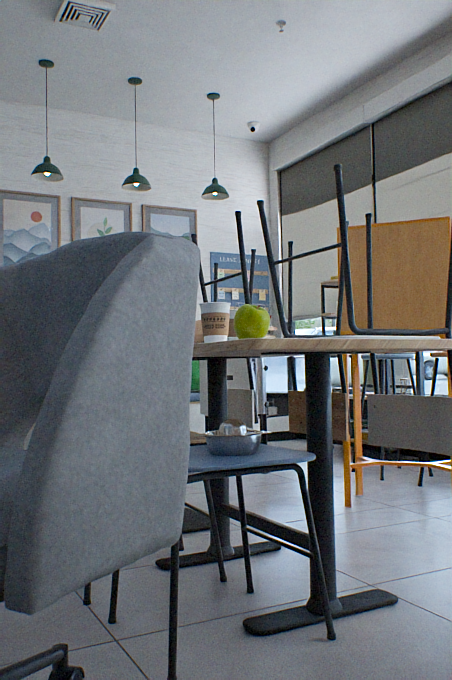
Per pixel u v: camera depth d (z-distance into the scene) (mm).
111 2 3956
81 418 849
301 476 1618
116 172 5761
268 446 1825
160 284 1019
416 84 4565
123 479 923
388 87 4924
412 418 2035
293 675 1420
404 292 2994
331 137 5456
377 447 5064
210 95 5295
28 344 1404
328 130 5494
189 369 1091
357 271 3078
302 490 1618
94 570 867
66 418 832
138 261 992
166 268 1036
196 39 4422
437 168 4492
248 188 6375
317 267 5761
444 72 4332
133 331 953
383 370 3889
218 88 5206
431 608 1792
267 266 6415
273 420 5816
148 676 1428
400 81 4807
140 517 956
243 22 4215
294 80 5087
